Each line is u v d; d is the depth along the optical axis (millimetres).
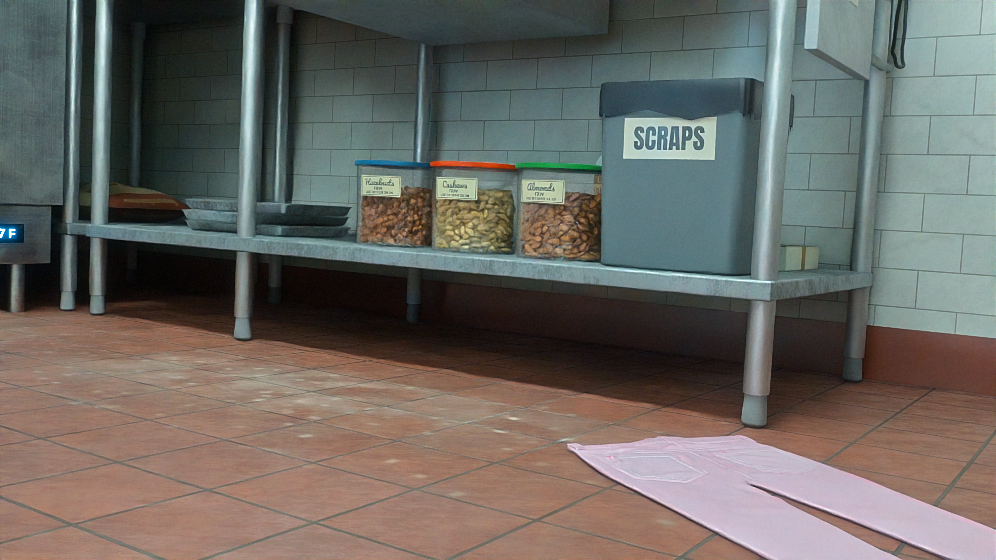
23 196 2244
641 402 1597
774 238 1416
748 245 1526
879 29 1868
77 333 2043
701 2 2150
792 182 2049
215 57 3053
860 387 1863
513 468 1143
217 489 1000
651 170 1552
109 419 1284
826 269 1930
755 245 1427
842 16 1500
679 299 2200
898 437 1425
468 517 952
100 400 1398
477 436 1296
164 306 2623
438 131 2569
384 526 912
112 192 2651
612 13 2273
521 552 861
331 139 2785
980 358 1856
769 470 1168
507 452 1218
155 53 3219
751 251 1541
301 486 1027
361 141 2721
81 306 2525
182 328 2205
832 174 2002
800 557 866
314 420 1342
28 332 2021
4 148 2197
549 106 2376
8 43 2185
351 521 921
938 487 1153
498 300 2477
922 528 968
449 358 1964
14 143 2216
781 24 1394
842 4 1495
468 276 2528
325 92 2793
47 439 1164
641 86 1549
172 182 3188
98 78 2311
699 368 2002
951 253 1880
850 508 1026
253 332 2200
